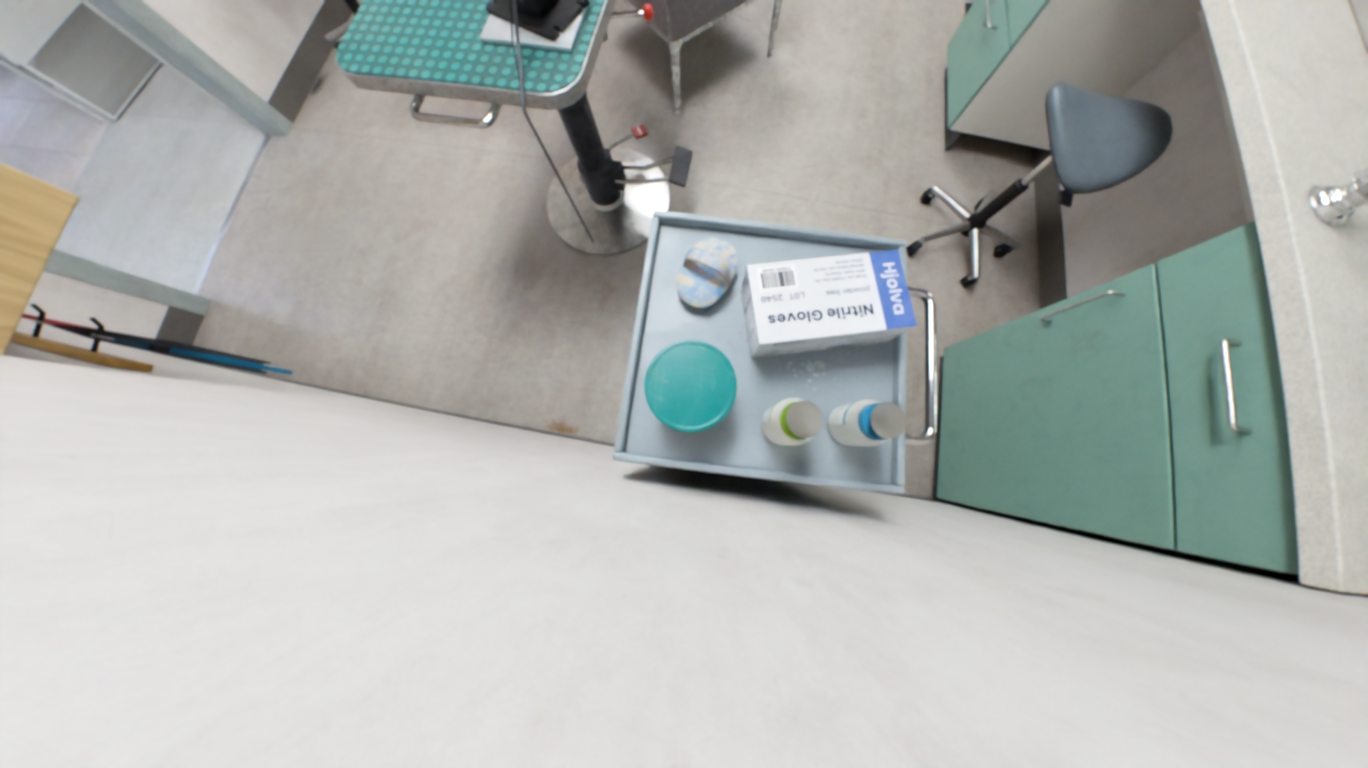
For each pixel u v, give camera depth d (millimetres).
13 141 1500
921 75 1582
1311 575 365
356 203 1427
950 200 1328
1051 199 1377
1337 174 448
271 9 1336
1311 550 369
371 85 598
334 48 1592
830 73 1575
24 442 139
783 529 313
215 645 68
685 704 83
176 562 91
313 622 84
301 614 85
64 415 195
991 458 932
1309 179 444
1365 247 425
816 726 82
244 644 71
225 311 1331
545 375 1295
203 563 95
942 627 152
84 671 53
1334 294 409
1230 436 477
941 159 1493
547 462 475
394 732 60
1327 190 425
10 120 1527
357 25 601
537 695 77
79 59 1344
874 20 1645
